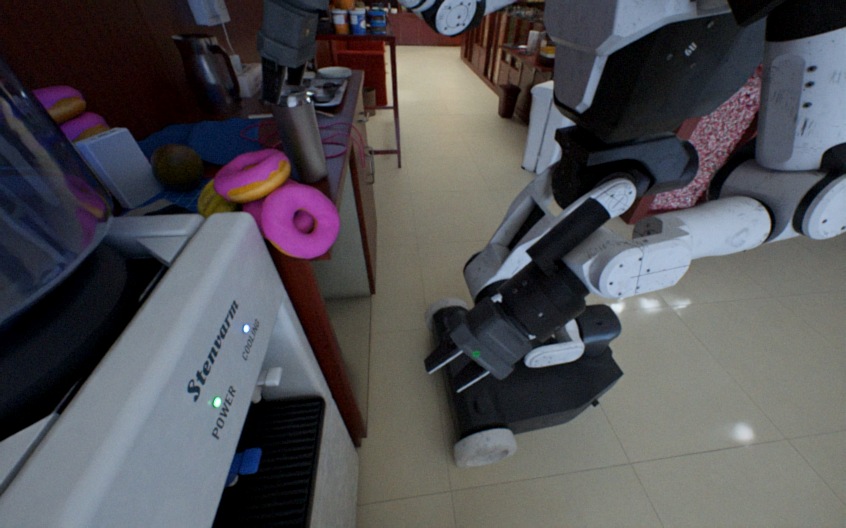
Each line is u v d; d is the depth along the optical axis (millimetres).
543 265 353
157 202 519
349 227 1168
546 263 352
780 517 947
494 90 4586
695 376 1288
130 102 686
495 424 953
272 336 470
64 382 217
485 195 2348
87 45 595
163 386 215
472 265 840
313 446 536
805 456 1075
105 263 263
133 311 269
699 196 2091
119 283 263
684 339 1424
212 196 451
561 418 1045
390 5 7419
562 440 1090
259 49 427
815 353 1389
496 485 986
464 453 908
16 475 168
